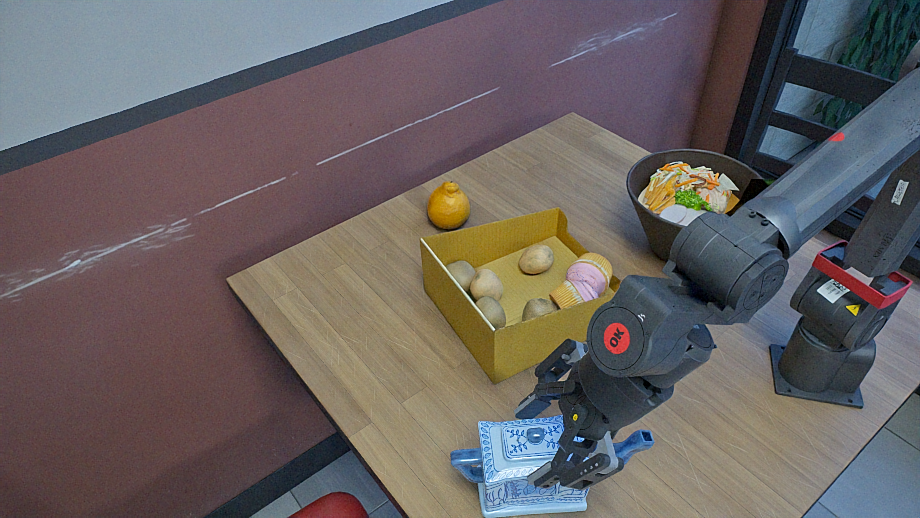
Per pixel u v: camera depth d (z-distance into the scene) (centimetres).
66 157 83.4
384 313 92.8
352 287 96.9
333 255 102.3
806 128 138.1
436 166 127.6
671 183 96.3
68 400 102.5
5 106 76.2
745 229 50.1
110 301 98.1
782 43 161.9
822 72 131.5
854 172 50.4
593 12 133.2
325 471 156.7
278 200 107.9
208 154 95.7
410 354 87.1
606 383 55.7
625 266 98.4
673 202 94.3
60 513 113.4
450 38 113.0
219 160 97.3
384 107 111.8
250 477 141.8
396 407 80.9
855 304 70.9
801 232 50.0
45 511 111.1
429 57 112.3
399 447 76.7
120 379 106.7
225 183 100.0
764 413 78.6
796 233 49.6
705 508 70.1
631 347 48.3
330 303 94.6
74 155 83.9
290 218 111.5
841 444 75.2
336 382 84.0
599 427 57.7
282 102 98.9
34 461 104.4
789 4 153.9
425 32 109.0
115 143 86.4
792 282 94.8
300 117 102.3
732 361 84.5
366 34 102.0
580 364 58.8
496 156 121.5
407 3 103.8
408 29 106.5
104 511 119.7
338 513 100.6
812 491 71.1
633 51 149.0
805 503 70.1
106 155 86.4
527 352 82.3
